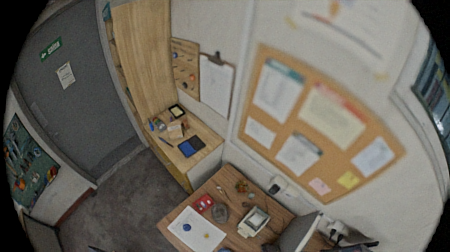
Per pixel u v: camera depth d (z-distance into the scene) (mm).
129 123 1513
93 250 482
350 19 175
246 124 699
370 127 286
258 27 379
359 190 413
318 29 260
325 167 495
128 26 442
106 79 964
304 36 305
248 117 660
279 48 385
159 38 636
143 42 579
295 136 531
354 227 504
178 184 1614
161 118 999
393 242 248
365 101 276
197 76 723
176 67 811
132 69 636
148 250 1057
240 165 1012
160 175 1646
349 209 494
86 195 1178
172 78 918
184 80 834
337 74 304
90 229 948
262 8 320
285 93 459
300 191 709
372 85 235
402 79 169
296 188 715
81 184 1074
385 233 313
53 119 583
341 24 204
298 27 298
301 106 444
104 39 640
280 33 348
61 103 620
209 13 446
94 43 637
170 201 1472
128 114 1373
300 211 816
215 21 460
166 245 1147
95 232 956
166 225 724
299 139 524
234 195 904
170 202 1465
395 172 250
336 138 399
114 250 914
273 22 335
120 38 455
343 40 230
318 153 489
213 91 720
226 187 933
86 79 770
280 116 526
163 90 922
